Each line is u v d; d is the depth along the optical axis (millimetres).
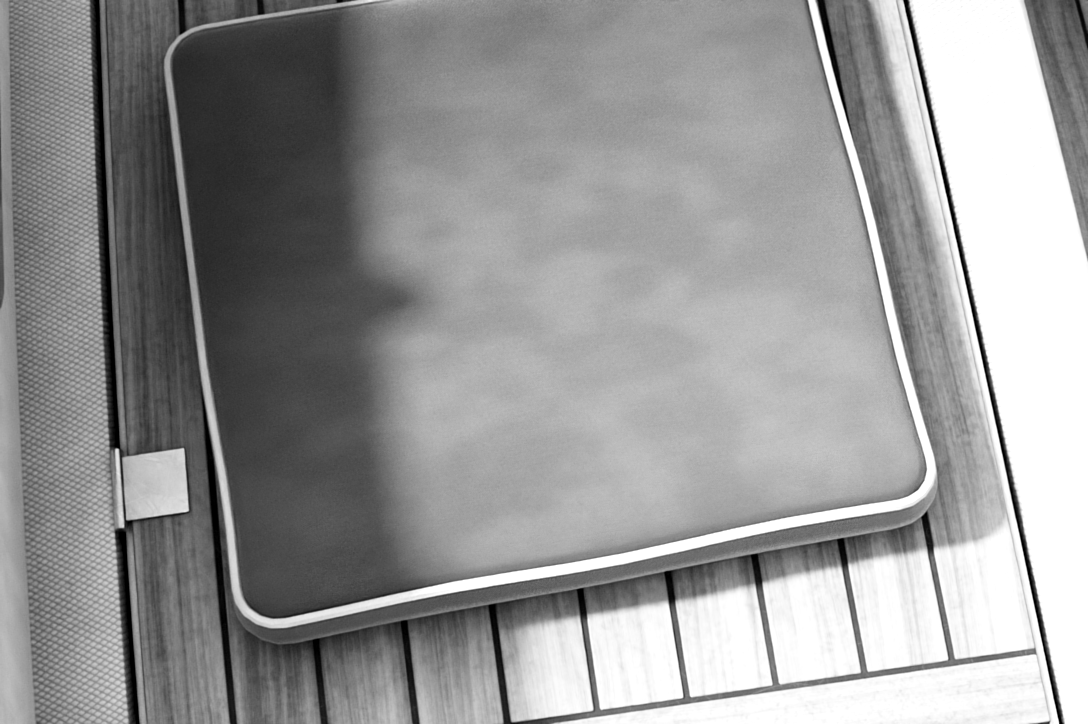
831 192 1206
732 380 1163
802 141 1212
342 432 1137
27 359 1196
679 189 1195
